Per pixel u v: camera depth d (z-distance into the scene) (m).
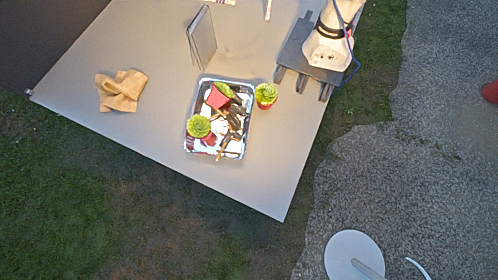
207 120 0.573
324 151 1.367
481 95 1.503
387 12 1.733
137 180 1.296
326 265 1.150
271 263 1.163
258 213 1.245
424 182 1.307
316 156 1.356
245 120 0.632
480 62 1.592
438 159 1.353
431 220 1.237
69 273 1.142
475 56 1.610
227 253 1.177
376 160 1.349
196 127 0.556
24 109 1.431
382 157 1.355
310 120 0.667
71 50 0.746
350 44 0.625
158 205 1.255
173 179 1.304
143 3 0.818
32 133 1.392
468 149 1.376
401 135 1.404
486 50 1.628
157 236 1.202
